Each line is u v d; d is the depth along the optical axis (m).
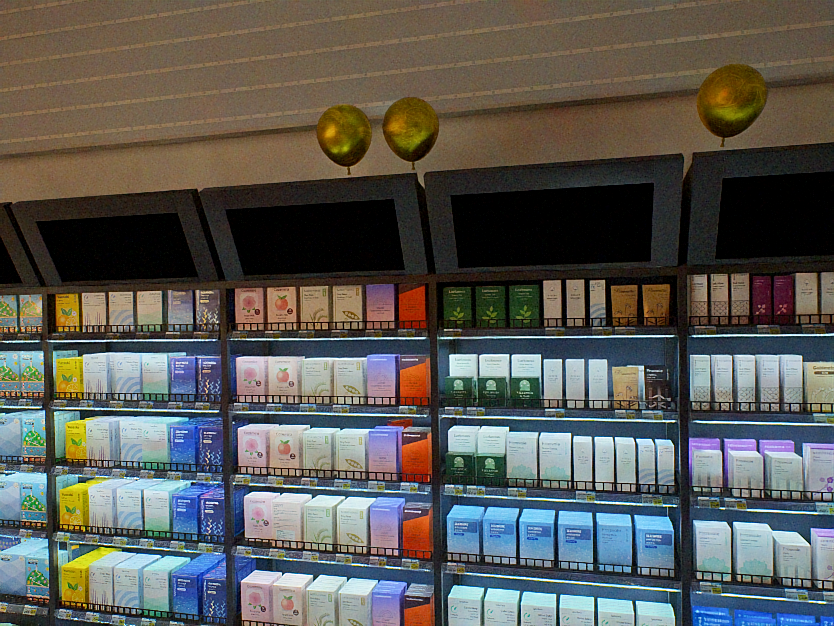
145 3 3.310
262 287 2.725
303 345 3.113
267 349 3.127
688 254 2.295
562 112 2.821
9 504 3.092
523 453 2.497
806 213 2.150
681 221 2.432
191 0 3.246
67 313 2.999
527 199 2.321
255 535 2.829
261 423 3.174
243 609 2.804
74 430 3.048
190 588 2.872
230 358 2.877
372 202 2.450
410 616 2.621
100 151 3.396
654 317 2.356
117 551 3.210
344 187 2.437
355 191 2.436
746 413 2.281
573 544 2.458
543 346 2.837
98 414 3.402
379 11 3.006
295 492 3.136
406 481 2.594
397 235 2.497
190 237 2.690
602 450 2.427
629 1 2.742
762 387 2.290
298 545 2.735
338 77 3.060
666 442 2.426
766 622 2.325
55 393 3.086
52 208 2.760
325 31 3.076
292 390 2.730
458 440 2.633
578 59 2.796
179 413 3.284
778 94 2.614
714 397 2.349
